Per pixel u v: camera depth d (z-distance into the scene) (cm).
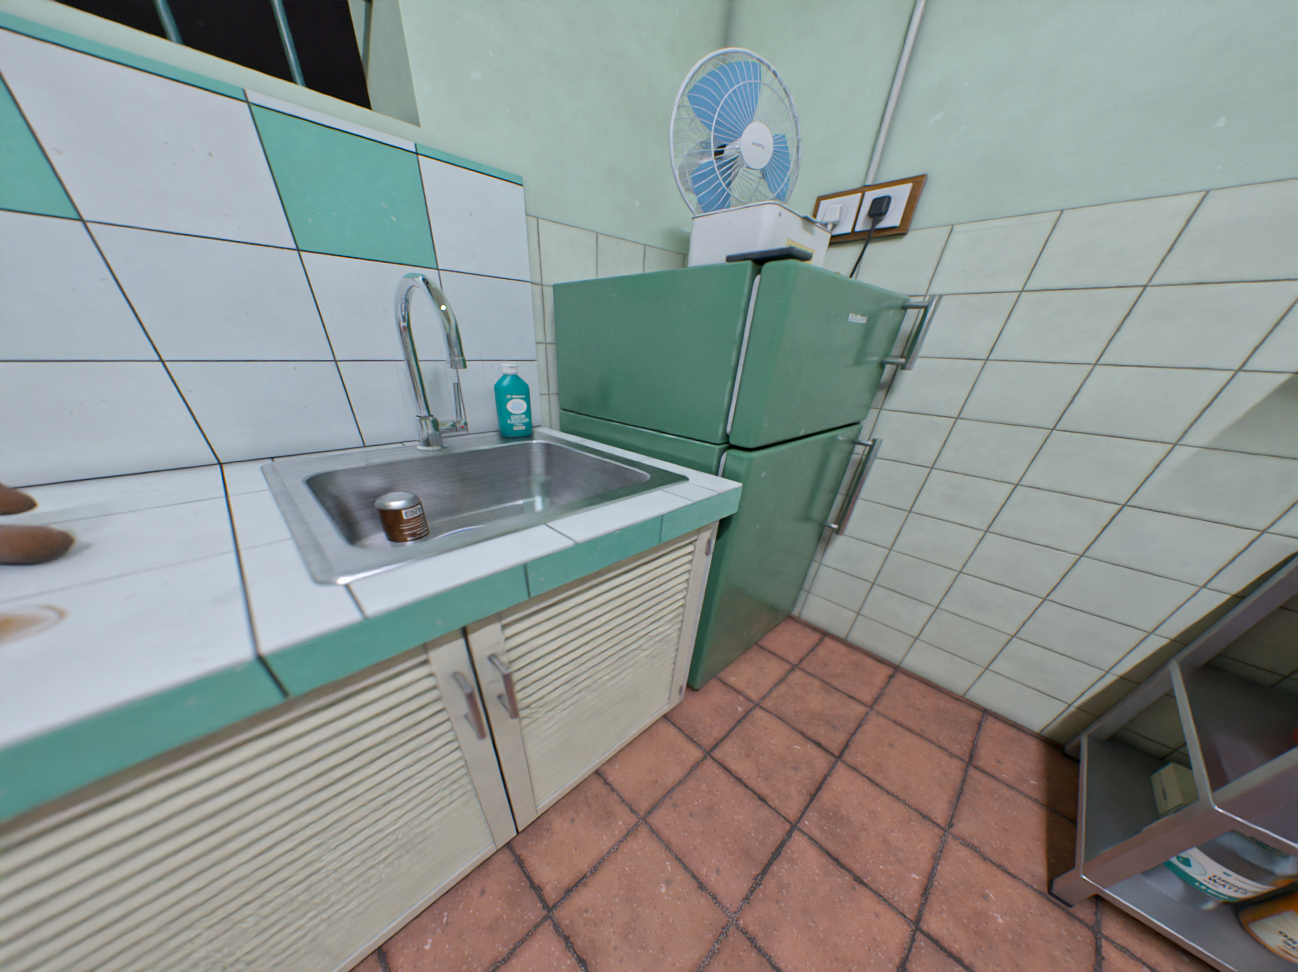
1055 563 82.9
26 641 27.7
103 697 23.7
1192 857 57.2
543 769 65.7
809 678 109.8
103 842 27.6
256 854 36.6
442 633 37.3
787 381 62.3
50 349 49.8
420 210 67.6
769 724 96.0
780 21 83.5
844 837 74.3
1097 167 62.8
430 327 76.1
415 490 73.9
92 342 51.6
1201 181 57.1
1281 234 54.3
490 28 64.5
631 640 66.0
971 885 68.2
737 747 90.2
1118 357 67.7
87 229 48.2
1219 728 59.9
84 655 26.7
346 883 45.5
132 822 28.4
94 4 152.7
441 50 61.9
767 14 84.5
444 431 76.6
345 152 59.0
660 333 69.0
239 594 33.4
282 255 59.3
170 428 59.4
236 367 61.2
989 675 99.2
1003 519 86.3
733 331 59.5
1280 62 50.6
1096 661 83.8
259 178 54.8
